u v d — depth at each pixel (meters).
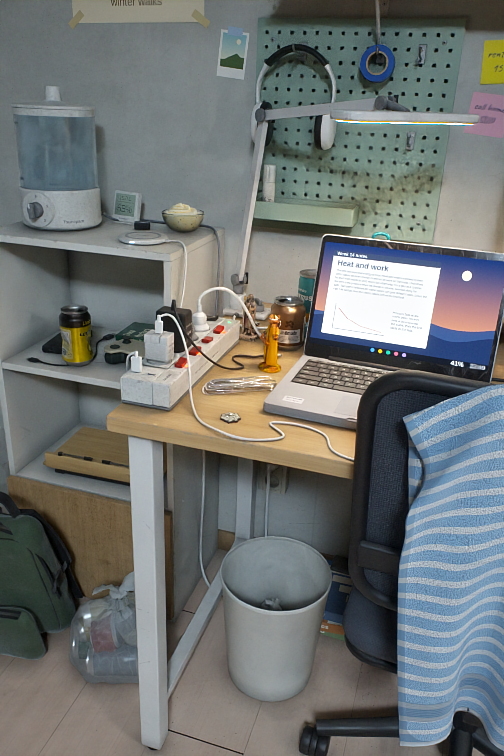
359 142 1.279
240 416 0.943
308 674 1.372
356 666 1.443
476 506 0.679
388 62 1.174
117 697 1.345
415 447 0.718
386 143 1.265
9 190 1.579
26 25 1.410
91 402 1.728
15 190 1.574
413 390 0.706
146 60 1.360
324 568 1.356
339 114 0.847
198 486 1.546
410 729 0.792
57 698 1.337
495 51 1.164
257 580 1.453
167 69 1.354
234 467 1.689
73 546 1.522
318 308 1.119
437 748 1.267
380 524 0.810
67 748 1.237
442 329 1.054
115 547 1.481
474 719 0.847
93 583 1.549
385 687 1.394
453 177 1.266
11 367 1.395
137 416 0.930
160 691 1.173
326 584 1.339
